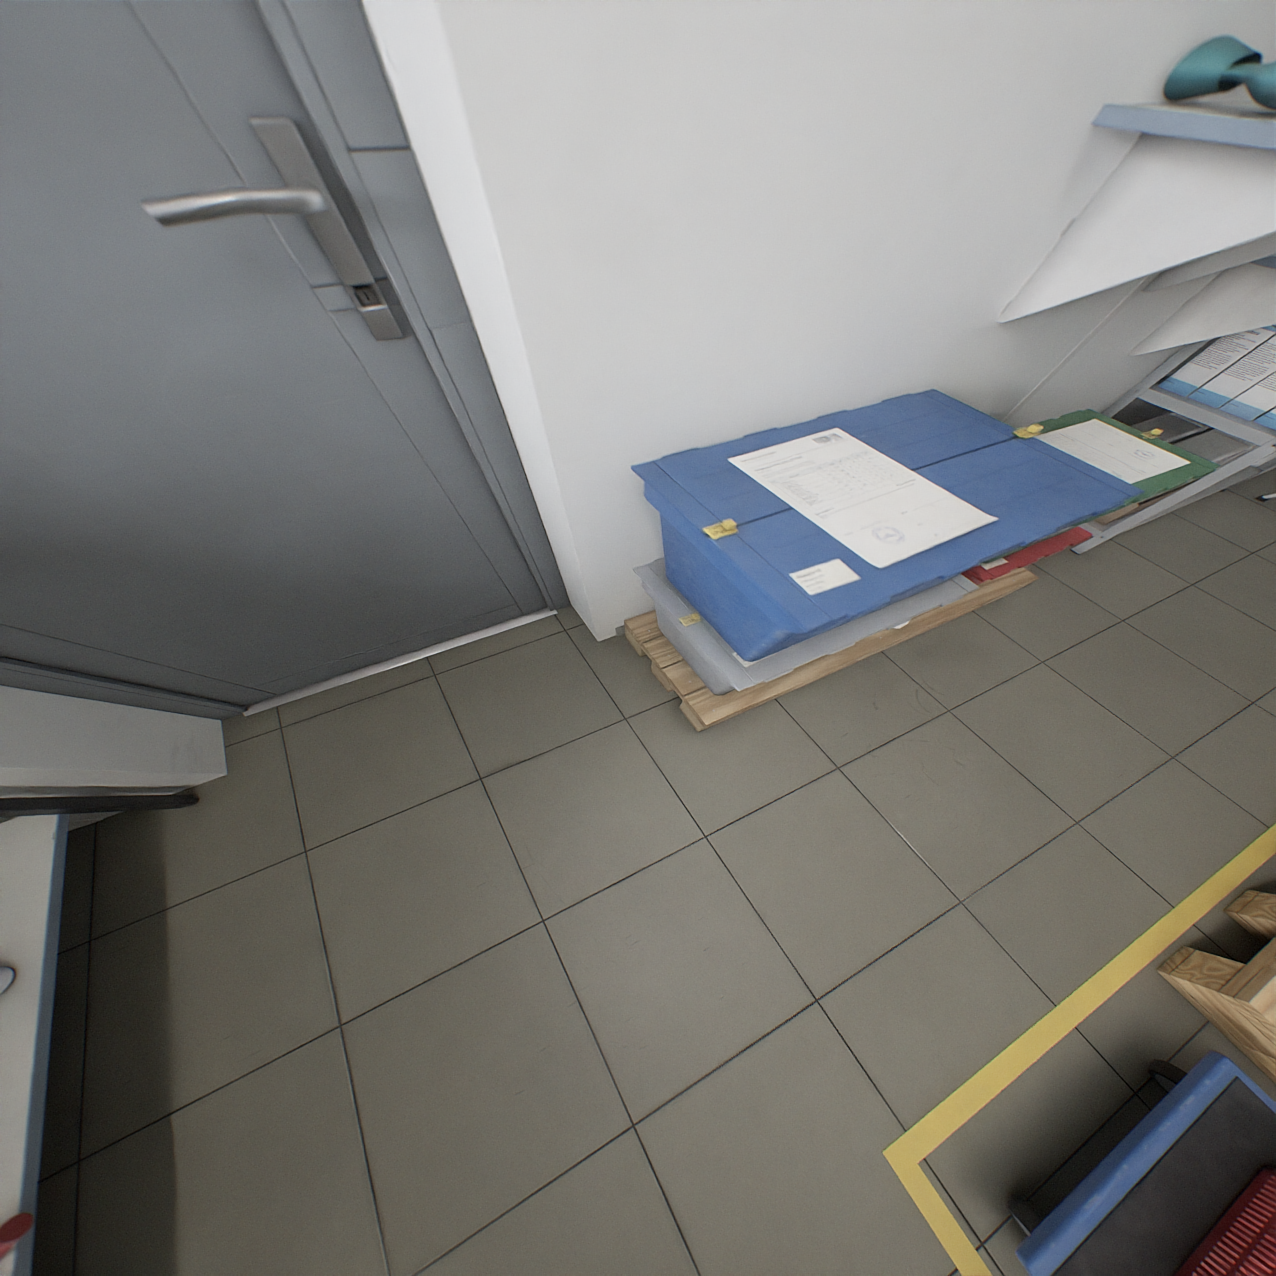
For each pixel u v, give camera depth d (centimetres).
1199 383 110.3
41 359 40.6
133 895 86.7
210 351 45.1
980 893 90.4
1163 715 115.2
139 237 36.6
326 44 31.3
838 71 32.4
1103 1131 71.1
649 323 44.2
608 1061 74.5
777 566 47.6
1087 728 112.5
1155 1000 81.0
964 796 101.8
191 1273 61.1
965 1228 65.0
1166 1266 55.1
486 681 116.4
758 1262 62.8
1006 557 97.4
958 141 40.6
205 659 87.5
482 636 124.6
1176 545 154.3
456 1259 62.3
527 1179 66.7
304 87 32.5
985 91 37.8
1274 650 128.5
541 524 90.8
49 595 61.7
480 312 47.0
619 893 88.9
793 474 57.3
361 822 95.5
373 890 88.2
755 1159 68.5
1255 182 44.0
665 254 38.9
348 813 96.5
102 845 91.7
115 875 88.6
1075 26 36.2
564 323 40.7
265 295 43.0
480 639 124.2
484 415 62.9
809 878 91.2
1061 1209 58.7
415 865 90.9
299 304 44.6
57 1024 75.6
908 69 34.1
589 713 111.7
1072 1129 71.1
